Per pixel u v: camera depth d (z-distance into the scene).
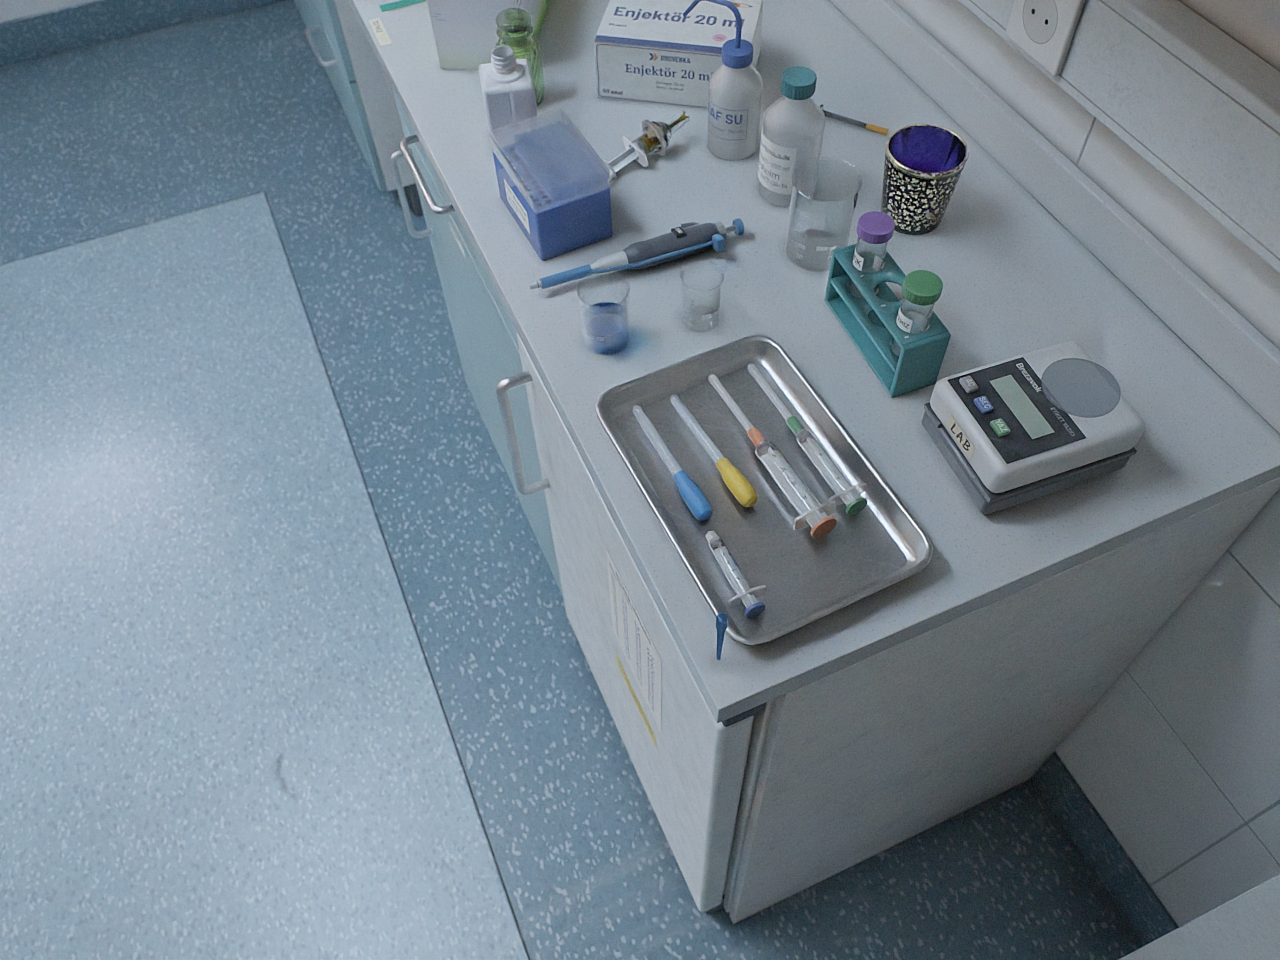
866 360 1.010
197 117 2.780
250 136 2.726
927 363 0.959
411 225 1.662
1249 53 0.852
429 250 2.448
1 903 1.588
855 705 0.947
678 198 1.163
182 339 2.291
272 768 1.706
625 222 1.141
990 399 0.887
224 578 1.924
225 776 1.700
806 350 1.022
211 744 1.733
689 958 1.522
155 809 1.669
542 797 1.668
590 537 1.200
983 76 1.184
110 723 1.758
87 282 2.406
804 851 1.357
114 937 1.555
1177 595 1.141
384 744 1.727
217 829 1.648
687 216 1.145
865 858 1.594
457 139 1.235
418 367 2.228
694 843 1.280
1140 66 0.910
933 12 1.228
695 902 1.480
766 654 0.828
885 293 1.017
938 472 0.931
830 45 1.337
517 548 1.950
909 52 1.271
